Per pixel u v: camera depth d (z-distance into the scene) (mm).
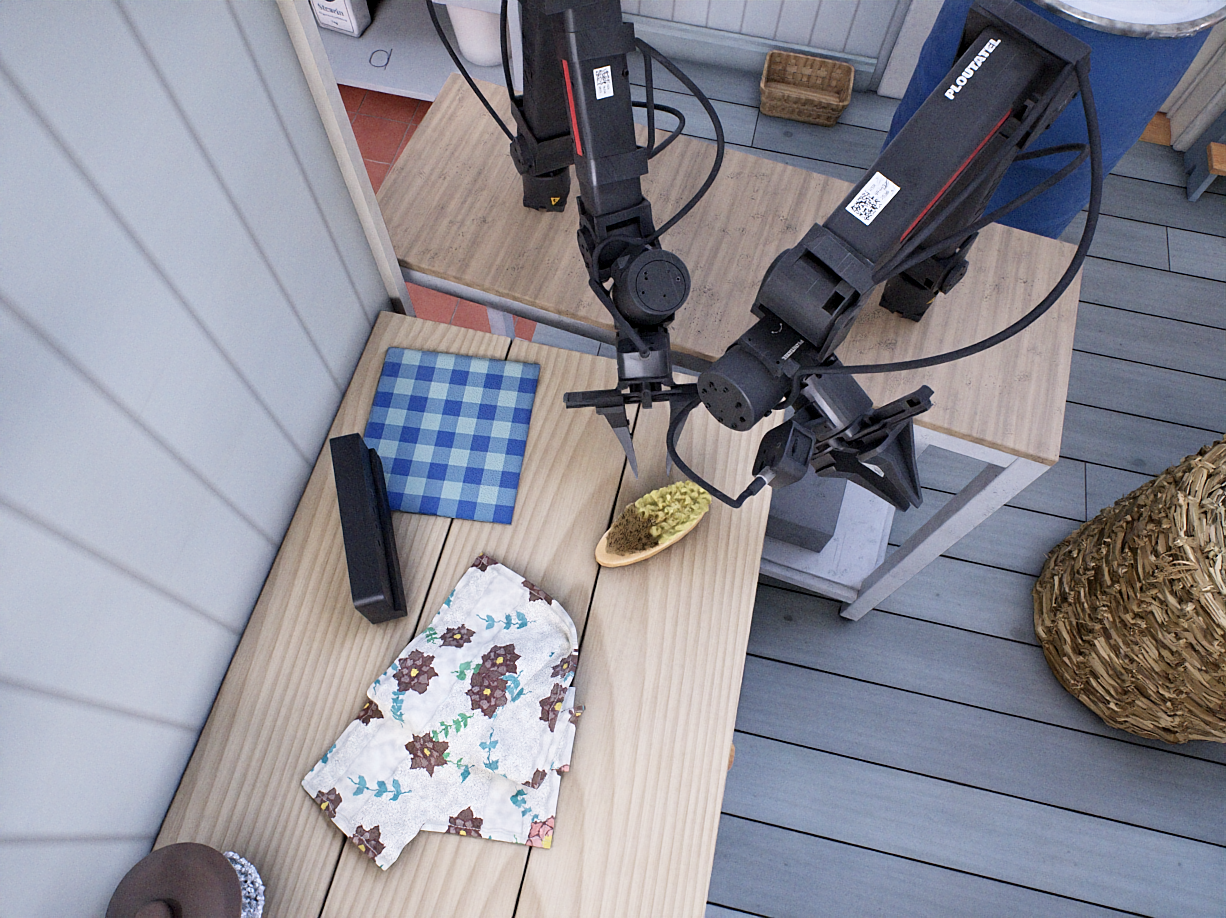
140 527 617
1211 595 1200
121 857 688
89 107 484
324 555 844
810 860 1463
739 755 1534
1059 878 1464
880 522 1579
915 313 988
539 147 909
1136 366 1925
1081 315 1982
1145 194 2151
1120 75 1381
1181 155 2214
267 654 800
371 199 856
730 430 919
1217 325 1982
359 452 801
